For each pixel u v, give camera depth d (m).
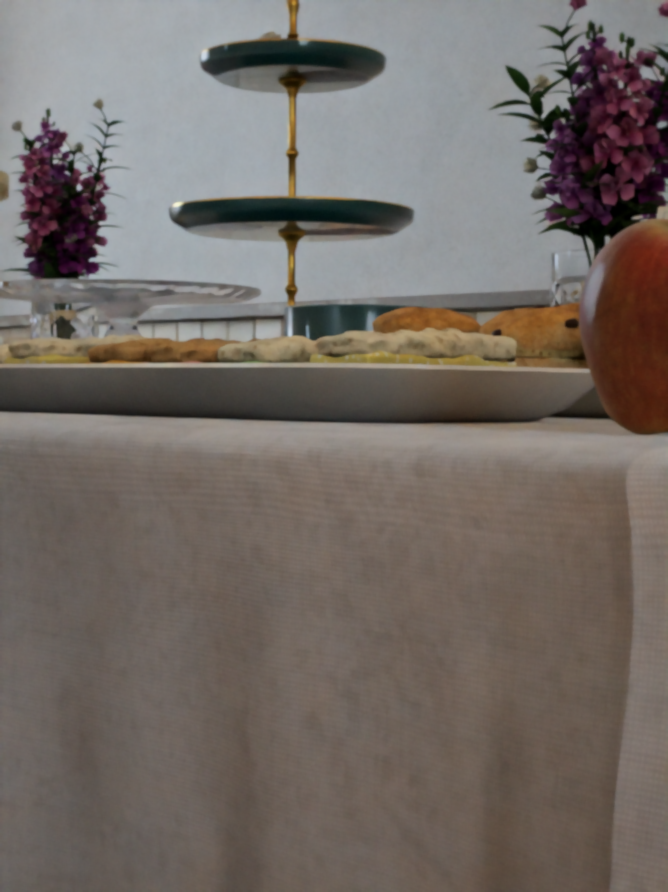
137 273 4.045
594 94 1.277
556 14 3.047
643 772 0.352
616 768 0.357
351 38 3.461
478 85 3.195
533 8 3.088
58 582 0.530
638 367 0.456
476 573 0.393
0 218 4.521
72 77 4.247
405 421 0.627
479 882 0.394
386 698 0.420
